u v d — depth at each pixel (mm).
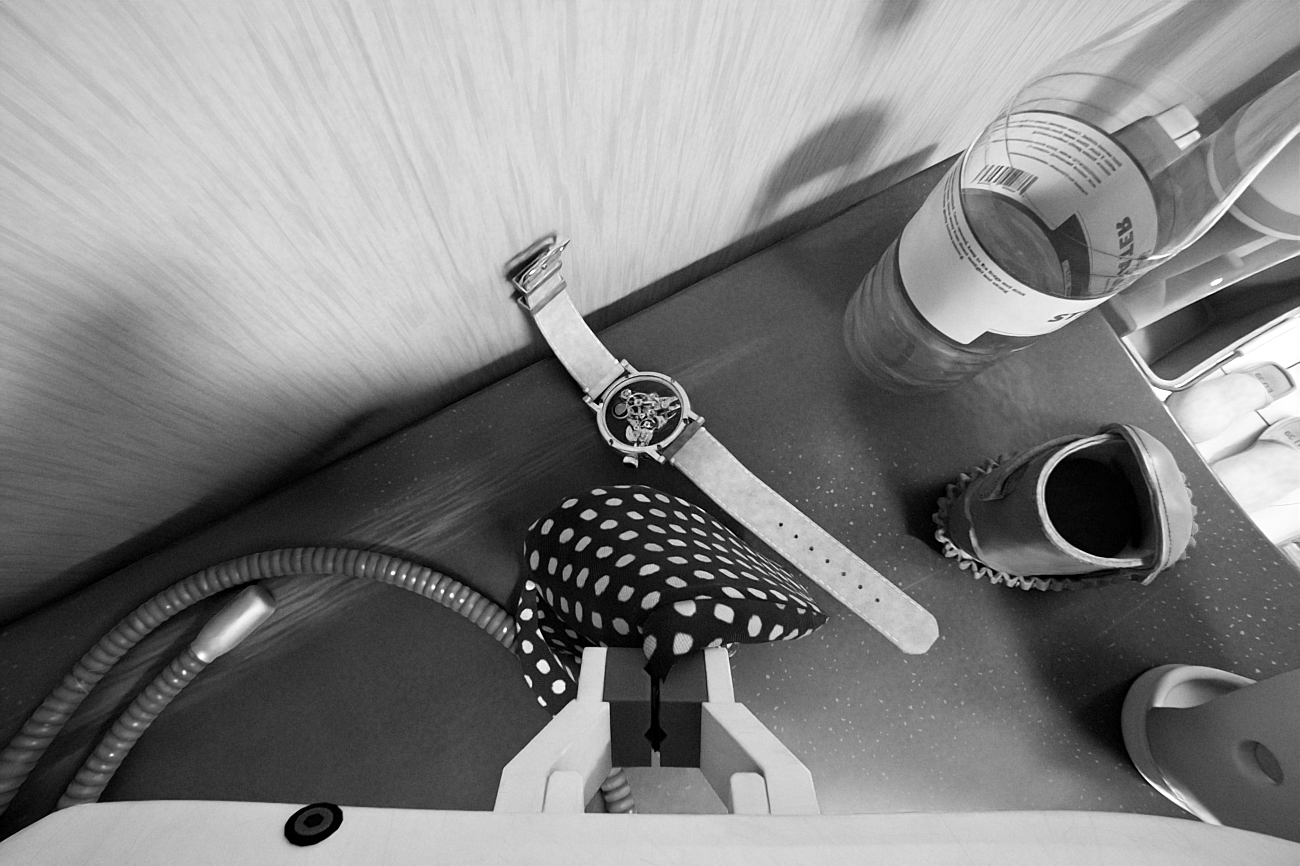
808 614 176
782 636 168
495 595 284
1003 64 323
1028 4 280
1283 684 222
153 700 256
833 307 323
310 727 268
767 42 215
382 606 280
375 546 286
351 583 282
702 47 201
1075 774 278
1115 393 320
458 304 265
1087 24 331
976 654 288
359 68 148
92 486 246
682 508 218
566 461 299
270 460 306
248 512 287
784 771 119
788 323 320
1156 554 212
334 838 100
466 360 316
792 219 369
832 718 279
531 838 100
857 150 329
